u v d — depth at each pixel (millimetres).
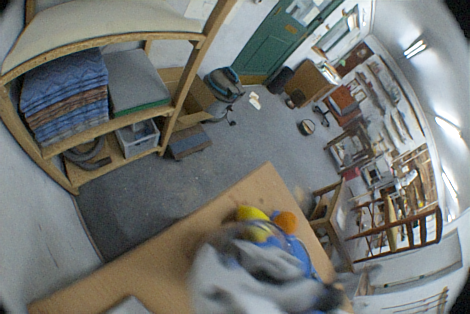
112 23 237
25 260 99
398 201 2912
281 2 899
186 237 226
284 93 2704
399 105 2596
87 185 792
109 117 551
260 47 1467
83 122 439
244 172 1459
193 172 1220
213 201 275
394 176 2888
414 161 2609
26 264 96
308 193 1804
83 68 306
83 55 316
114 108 516
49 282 140
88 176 712
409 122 2494
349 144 3733
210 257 116
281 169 1730
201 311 51
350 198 60
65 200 554
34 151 284
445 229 674
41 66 217
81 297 105
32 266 113
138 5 363
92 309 104
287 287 68
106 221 776
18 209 151
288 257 88
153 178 1050
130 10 327
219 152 1420
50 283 141
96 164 732
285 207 350
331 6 1101
